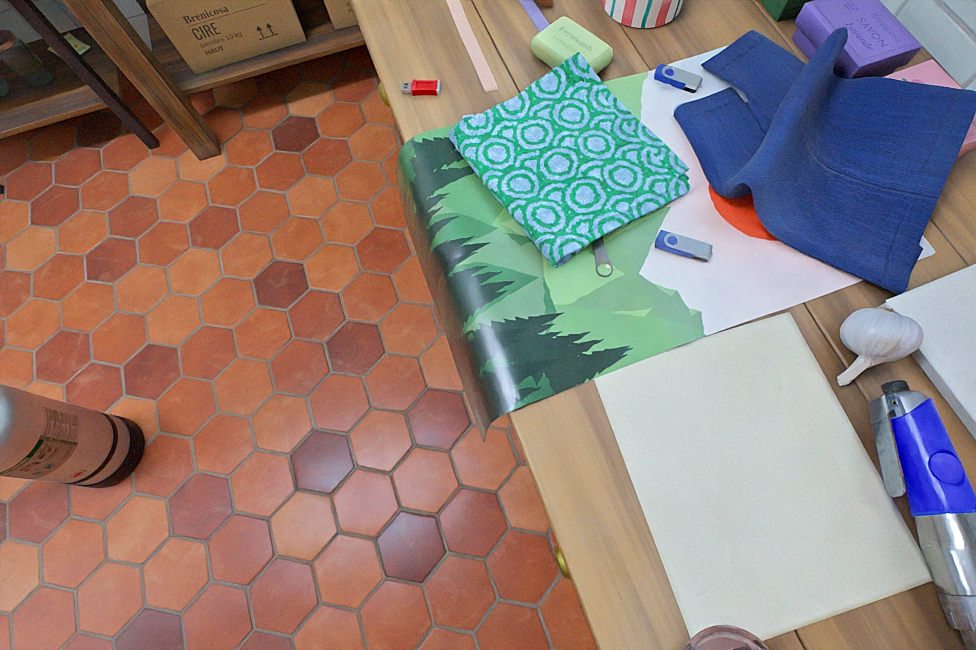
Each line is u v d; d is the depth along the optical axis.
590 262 0.496
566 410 0.445
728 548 0.400
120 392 1.385
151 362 1.414
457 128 0.534
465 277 0.490
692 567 0.396
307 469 1.296
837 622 0.380
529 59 0.598
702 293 0.481
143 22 1.768
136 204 1.613
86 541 1.247
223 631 1.167
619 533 0.407
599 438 0.435
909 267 0.472
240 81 1.794
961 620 0.351
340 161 1.652
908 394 0.405
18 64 1.607
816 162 0.520
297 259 1.522
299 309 1.462
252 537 1.239
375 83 1.774
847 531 0.402
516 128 0.540
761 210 0.480
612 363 0.458
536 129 0.538
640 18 0.599
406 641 1.149
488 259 0.495
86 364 1.419
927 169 0.485
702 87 0.574
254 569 1.213
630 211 0.497
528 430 0.439
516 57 0.600
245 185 1.628
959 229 0.499
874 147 0.512
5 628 1.179
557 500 0.417
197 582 1.206
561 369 0.456
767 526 0.405
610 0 0.604
